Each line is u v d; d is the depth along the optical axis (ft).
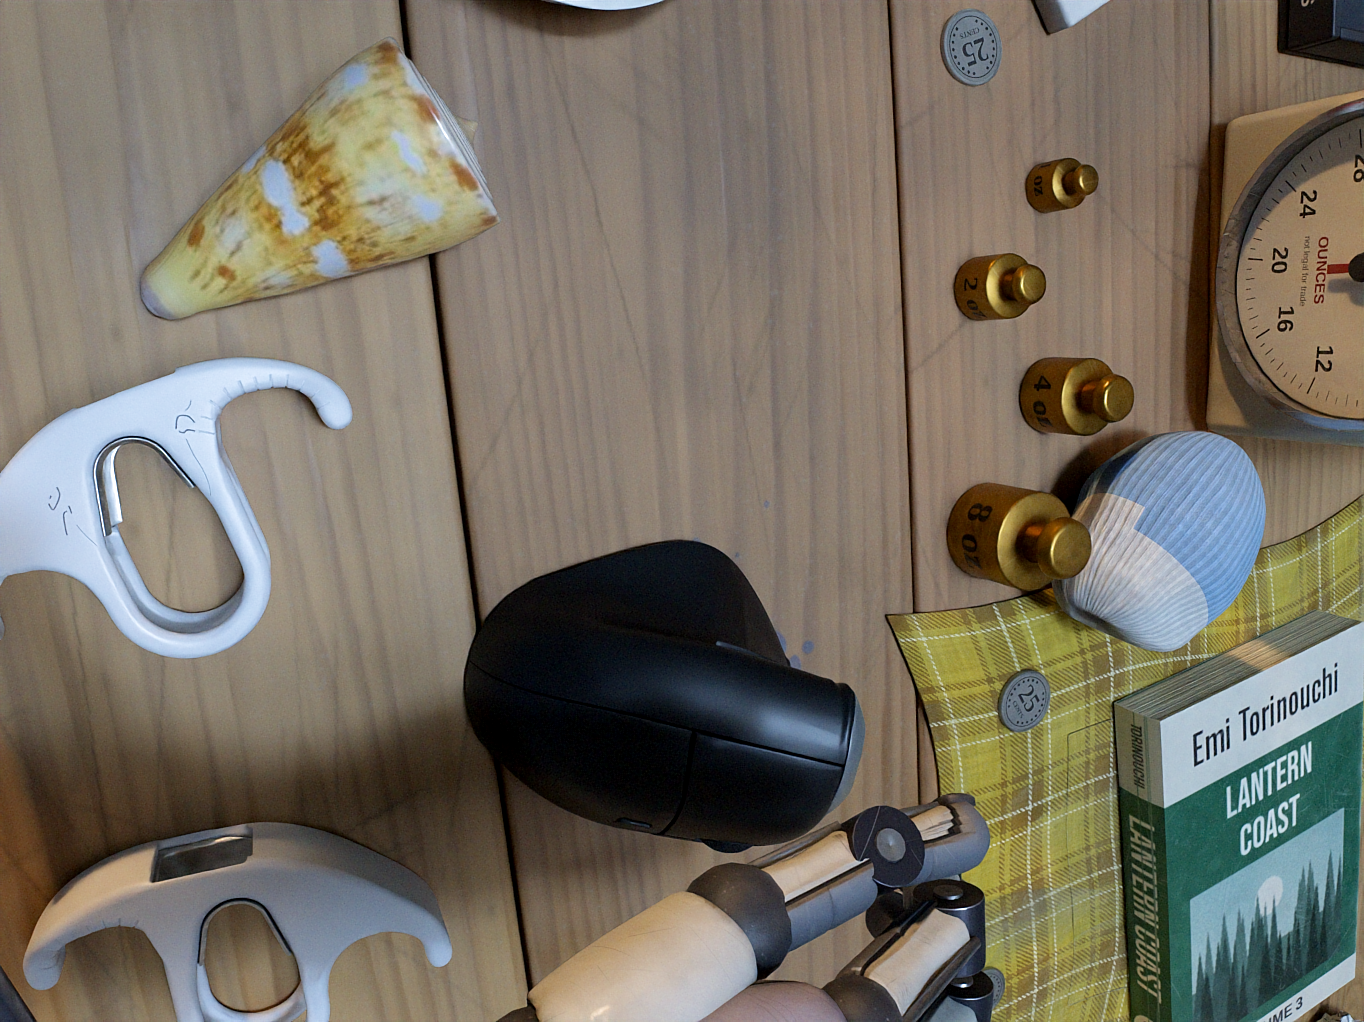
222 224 0.712
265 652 0.840
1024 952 1.275
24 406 0.738
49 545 0.689
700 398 0.965
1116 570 1.049
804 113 0.960
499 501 0.902
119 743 0.804
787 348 0.995
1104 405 1.036
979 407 1.105
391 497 0.863
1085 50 1.086
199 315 0.777
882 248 1.020
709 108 0.920
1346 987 1.644
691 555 0.961
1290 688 1.291
